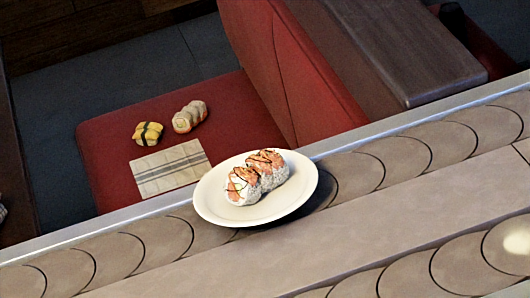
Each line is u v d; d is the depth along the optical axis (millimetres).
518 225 1352
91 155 2840
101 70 4172
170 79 4017
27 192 2217
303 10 2055
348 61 1841
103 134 2895
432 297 1285
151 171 2716
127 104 3942
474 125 1530
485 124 1527
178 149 2767
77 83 4132
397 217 1404
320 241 1397
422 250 1358
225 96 2918
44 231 3448
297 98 2171
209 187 1496
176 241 1463
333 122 1936
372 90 1747
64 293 1425
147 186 2670
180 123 2801
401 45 1691
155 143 2799
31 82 4210
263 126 2777
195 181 2649
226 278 1378
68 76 4188
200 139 2784
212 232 1462
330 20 1870
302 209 1462
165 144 2798
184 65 4075
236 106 2870
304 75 2060
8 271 1484
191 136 2803
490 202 1390
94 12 4235
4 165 2312
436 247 1362
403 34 1715
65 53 4273
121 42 4313
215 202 1477
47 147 3826
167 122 2875
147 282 1402
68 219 3473
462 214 1383
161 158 2751
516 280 1279
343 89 1937
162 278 1403
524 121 1514
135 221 1517
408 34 1712
